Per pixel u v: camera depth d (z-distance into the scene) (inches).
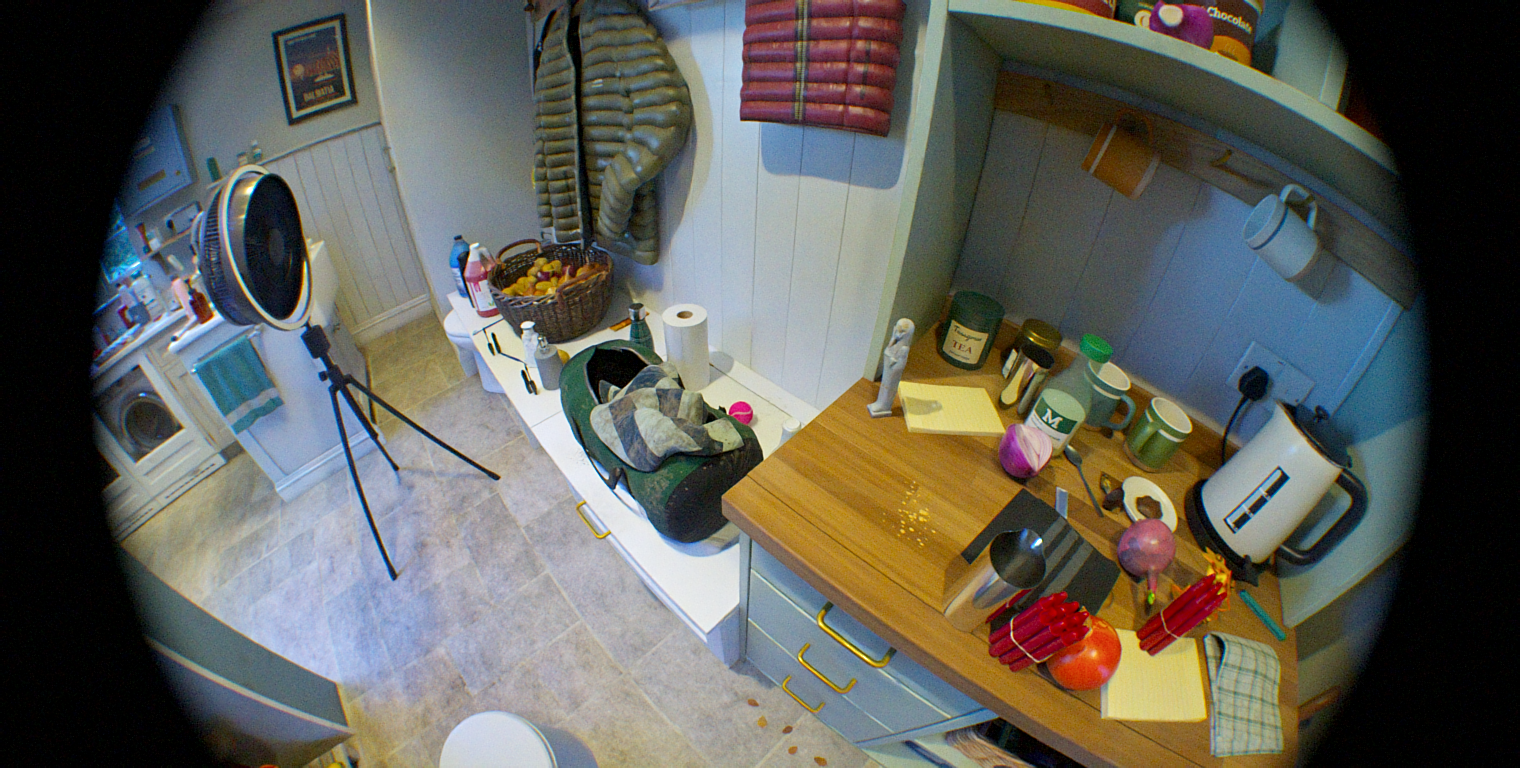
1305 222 8.83
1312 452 8.69
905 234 18.44
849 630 18.12
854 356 38.92
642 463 27.65
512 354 51.68
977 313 23.20
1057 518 16.18
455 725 29.01
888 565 15.04
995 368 26.00
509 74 54.59
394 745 24.68
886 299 20.91
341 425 35.03
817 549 15.62
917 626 12.99
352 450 54.02
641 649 40.38
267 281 22.87
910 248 19.21
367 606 36.66
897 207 28.99
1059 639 9.21
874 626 13.85
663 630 42.50
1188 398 18.92
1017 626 10.97
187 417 36.28
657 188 47.61
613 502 35.01
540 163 51.65
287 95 43.08
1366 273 7.20
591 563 48.40
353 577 39.12
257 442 38.41
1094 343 16.23
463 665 34.76
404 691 30.04
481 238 66.75
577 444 40.07
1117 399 19.36
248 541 36.44
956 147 18.31
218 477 43.08
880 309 21.46
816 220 34.64
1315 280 10.25
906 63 22.73
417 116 46.68
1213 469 18.23
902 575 14.68
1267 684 7.06
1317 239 8.40
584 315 52.31
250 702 13.15
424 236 57.75
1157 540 12.24
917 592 14.08
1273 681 7.01
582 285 49.35
